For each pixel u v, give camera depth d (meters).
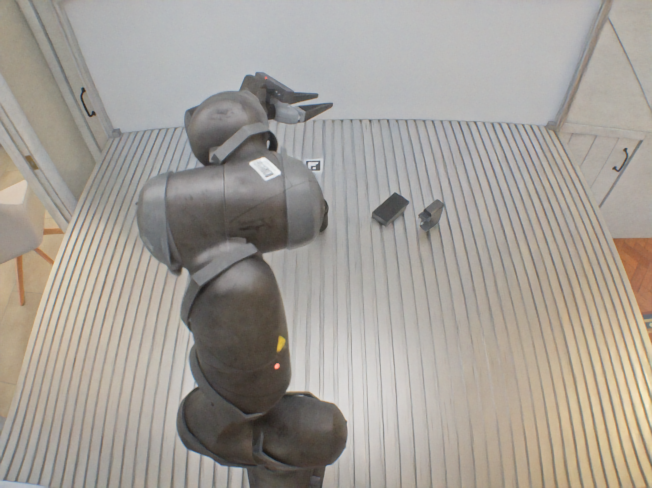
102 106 1.389
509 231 1.173
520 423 0.843
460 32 1.186
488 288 1.063
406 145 1.401
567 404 0.865
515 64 1.265
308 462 0.511
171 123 1.492
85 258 1.158
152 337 1.003
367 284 1.084
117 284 1.098
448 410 0.878
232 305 0.383
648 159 1.693
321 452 0.509
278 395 0.464
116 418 0.874
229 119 0.452
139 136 1.491
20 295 2.037
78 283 1.112
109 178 1.368
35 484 0.773
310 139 1.430
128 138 1.505
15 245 1.727
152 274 1.117
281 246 0.459
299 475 0.716
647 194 1.904
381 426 0.876
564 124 1.565
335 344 1.000
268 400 0.455
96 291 1.084
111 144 1.484
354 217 1.218
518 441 0.818
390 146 1.399
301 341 0.994
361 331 1.019
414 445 0.835
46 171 1.397
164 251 0.412
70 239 1.200
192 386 0.926
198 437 0.510
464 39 1.206
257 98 0.784
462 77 1.327
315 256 1.141
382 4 1.123
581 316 0.995
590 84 1.396
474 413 0.869
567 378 0.897
